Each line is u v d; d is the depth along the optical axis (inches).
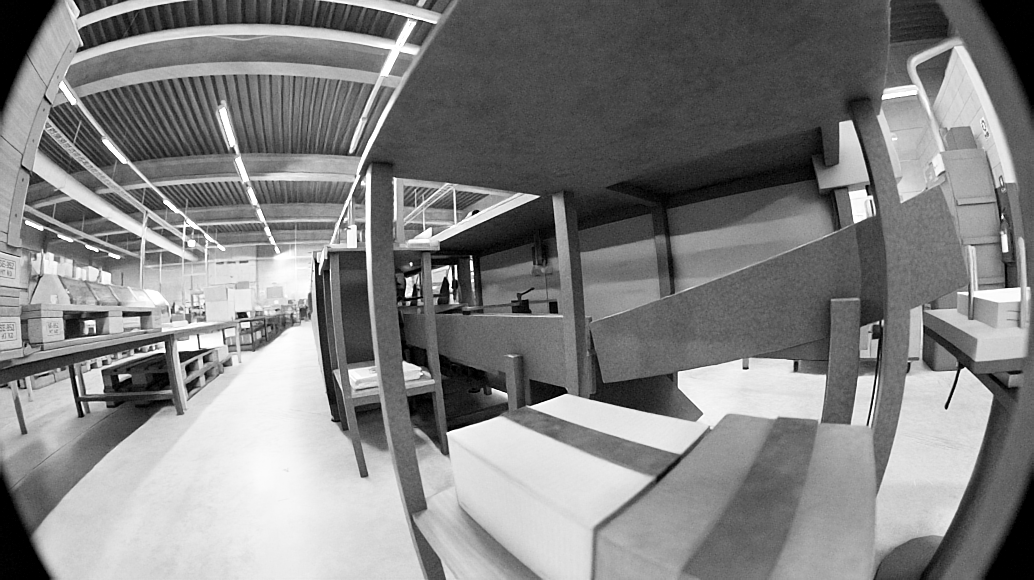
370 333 64.23
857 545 2.80
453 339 45.00
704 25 6.06
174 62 79.75
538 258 56.07
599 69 8.79
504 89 9.86
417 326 57.49
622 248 43.84
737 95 9.31
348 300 61.75
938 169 45.41
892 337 7.05
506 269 67.03
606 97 10.51
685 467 8.64
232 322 110.80
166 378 59.61
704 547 4.97
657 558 5.14
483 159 15.92
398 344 14.91
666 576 4.74
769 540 4.38
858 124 7.22
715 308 16.65
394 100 9.64
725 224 31.85
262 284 594.15
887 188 6.77
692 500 6.90
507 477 10.95
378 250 14.52
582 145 14.88
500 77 9.13
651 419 14.63
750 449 8.56
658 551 5.35
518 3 5.90
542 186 21.14
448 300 83.82
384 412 14.75
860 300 9.83
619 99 10.62
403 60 175.28
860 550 2.62
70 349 12.47
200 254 498.88
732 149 22.38
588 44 7.55
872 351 40.59
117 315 26.70
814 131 16.45
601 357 23.95
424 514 14.40
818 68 6.22
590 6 5.99
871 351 40.80
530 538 10.04
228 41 102.01
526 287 62.07
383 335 14.49
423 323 54.69
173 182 198.40
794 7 4.17
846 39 4.27
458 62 8.12
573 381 22.51
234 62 106.09
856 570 2.24
